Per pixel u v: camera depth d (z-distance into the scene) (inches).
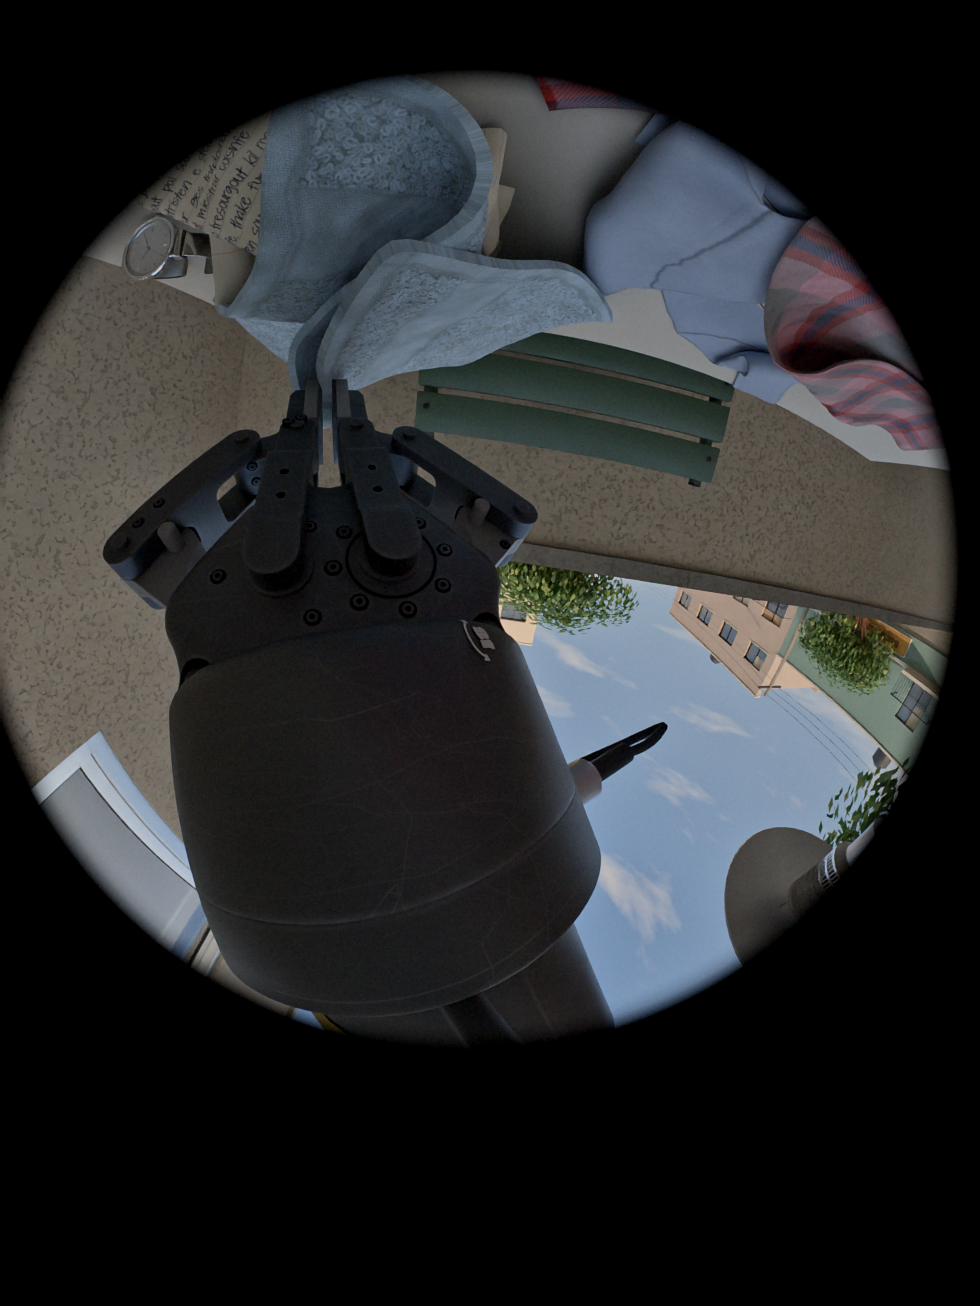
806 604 21.92
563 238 4.00
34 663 7.52
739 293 3.07
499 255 4.88
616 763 2.57
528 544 23.69
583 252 4.28
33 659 7.49
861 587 20.74
